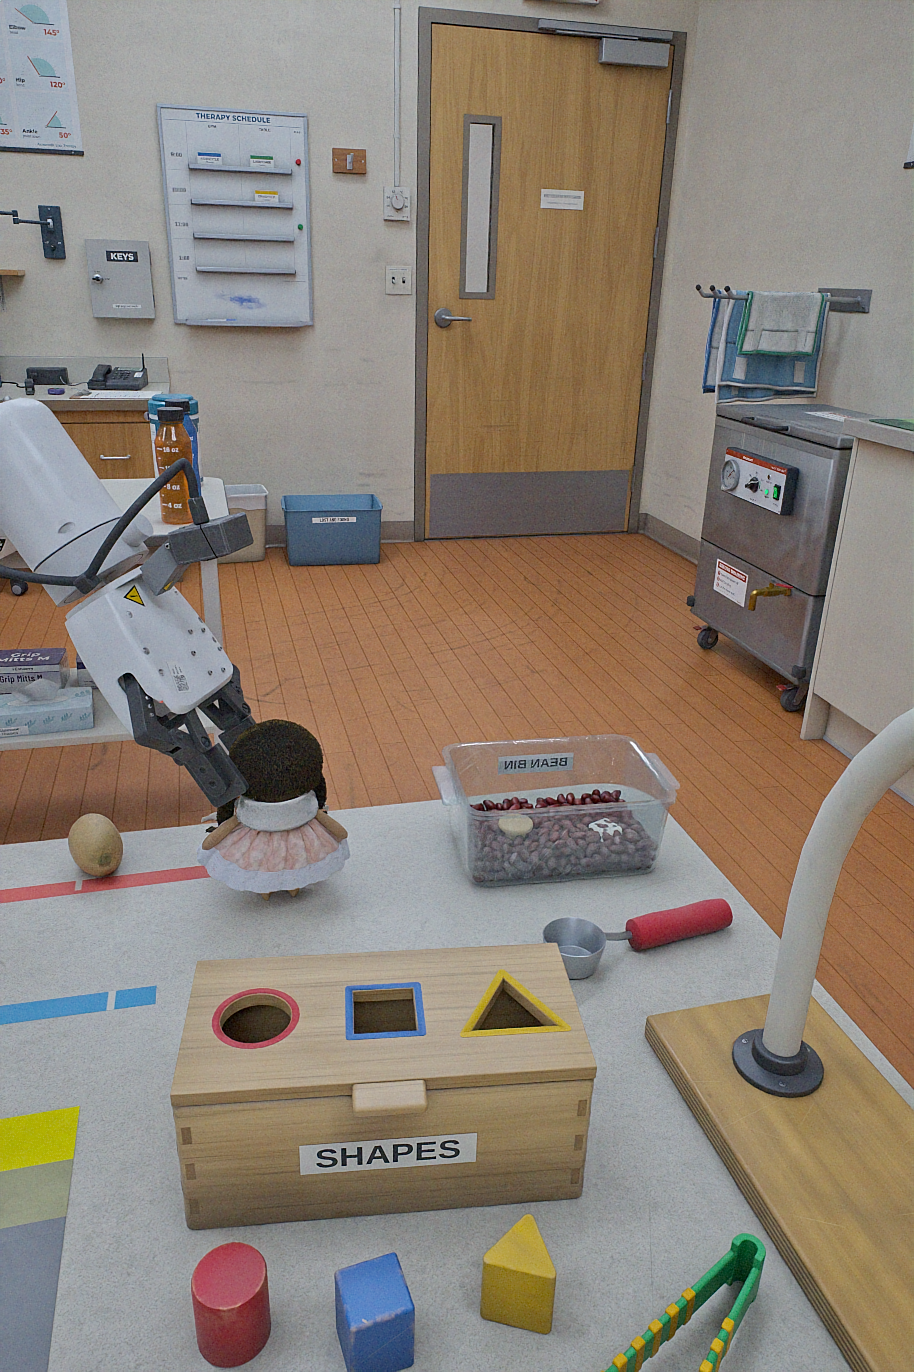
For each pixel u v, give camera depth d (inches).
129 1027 25.20
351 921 29.55
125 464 147.37
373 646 134.51
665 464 188.17
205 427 170.01
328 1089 18.87
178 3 145.97
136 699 26.32
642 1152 22.05
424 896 30.84
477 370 177.74
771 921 79.25
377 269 167.16
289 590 156.73
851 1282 18.56
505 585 162.54
